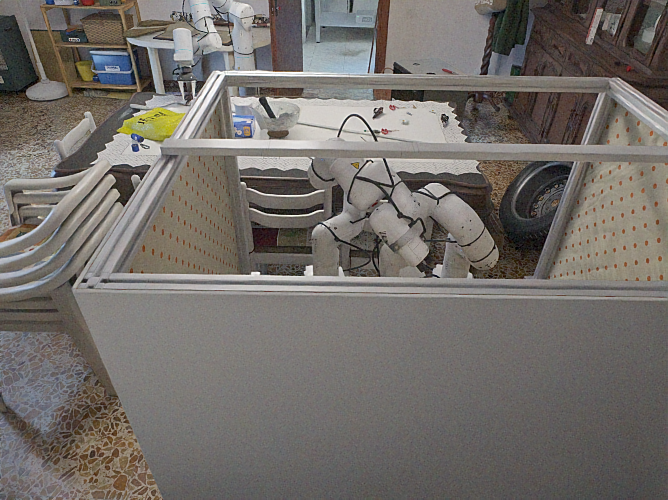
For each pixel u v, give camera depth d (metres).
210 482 0.827
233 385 0.658
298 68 4.982
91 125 2.646
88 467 1.884
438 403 0.681
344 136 2.475
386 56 5.048
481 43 4.923
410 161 2.262
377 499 0.862
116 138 2.415
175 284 0.564
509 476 0.808
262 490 0.843
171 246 0.888
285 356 0.620
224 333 0.593
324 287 0.564
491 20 4.509
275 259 2.289
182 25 4.404
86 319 0.579
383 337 0.596
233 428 0.723
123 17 4.553
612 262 1.210
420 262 1.126
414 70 3.953
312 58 6.315
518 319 0.575
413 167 2.213
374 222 1.112
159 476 0.815
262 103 2.447
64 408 2.092
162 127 2.378
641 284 0.576
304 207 2.060
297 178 2.116
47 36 5.061
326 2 7.554
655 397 0.669
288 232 2.310
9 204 2.017
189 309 0.568
